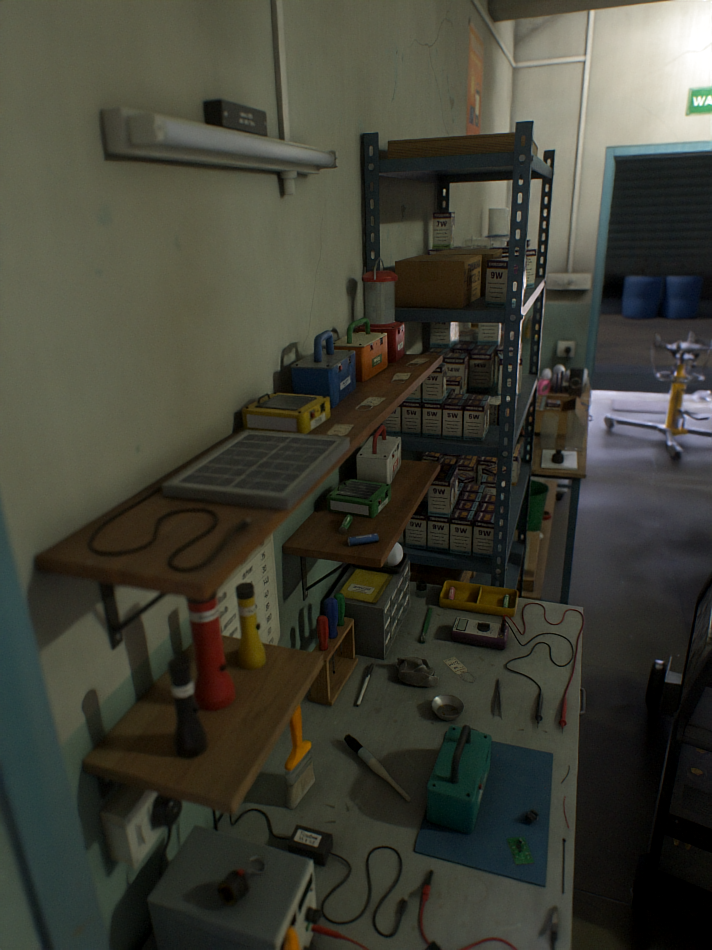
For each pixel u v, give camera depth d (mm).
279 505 843
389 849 1158
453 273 1696
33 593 753
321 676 1479
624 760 2297
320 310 1482
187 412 1016
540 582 3064
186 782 819
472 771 1207
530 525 3482
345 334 1651
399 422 1892
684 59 3716
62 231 744
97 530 799
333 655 1554
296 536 1437
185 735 846
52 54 707
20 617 559
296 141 1287
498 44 3411
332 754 1366
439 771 1209
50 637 785
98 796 898
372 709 1486
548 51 3914
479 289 1906
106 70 785
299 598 1524
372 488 1566
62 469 778
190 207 973
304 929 972
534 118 4059
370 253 1706
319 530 1460
